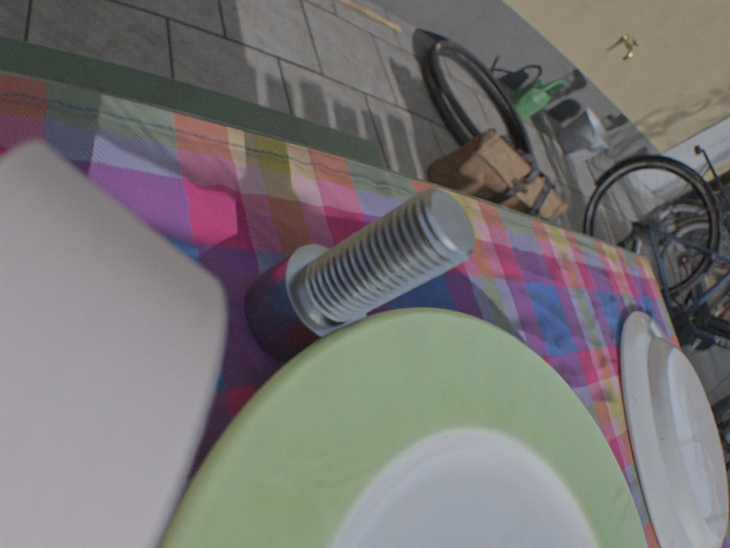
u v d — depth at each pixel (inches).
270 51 60.15
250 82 55.29
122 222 2.39
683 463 13.62
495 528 7.63
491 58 107.74
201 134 7.13
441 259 5.28
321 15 72.03
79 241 1.99
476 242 11.39
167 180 6.44
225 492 4.35
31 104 5.40
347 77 69.64
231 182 7.19
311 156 8.62
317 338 6.11
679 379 16.15
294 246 7.56
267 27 61.71
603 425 12.59
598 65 117.80
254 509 4.55
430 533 6.68
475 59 99.51
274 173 7.85
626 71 122.37
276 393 5.11
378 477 6.02
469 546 7.08
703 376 158.25
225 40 55.15
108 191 5.78
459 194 11.81
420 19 92.43
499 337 8.48
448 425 7.21
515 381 8.55
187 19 52.14
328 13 73.70
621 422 13.52
